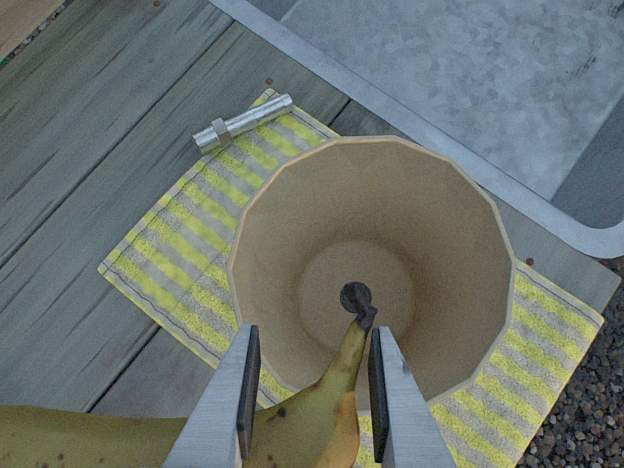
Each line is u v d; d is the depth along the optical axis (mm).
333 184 317
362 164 304
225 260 392
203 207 404
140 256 393
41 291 391
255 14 455
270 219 301
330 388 142
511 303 257
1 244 401
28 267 396
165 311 382
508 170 660
